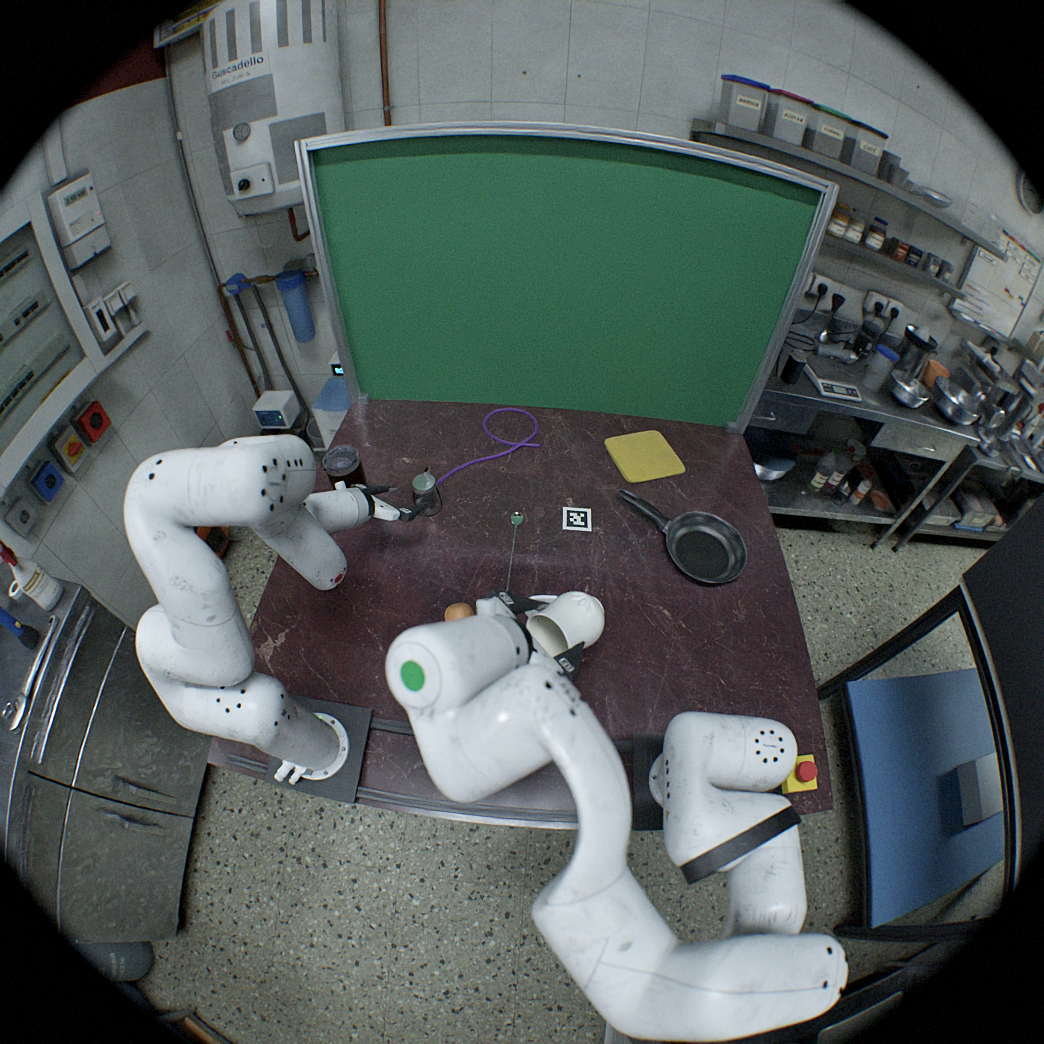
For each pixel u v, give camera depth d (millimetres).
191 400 1657
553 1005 894
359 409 1342
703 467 1225
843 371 1379
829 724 1460
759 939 205
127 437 1306
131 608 1369
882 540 1931
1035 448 1496
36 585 654
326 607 925
